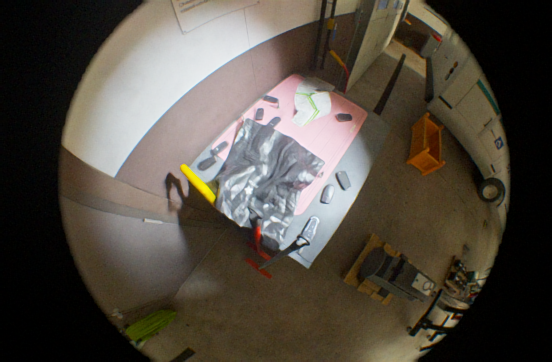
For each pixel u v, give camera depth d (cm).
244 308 127.5
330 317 123.6
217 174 57.7
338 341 111.5
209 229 116.3
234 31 35.3
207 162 59.0
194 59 32.9
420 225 151.9
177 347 96.8
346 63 138.5
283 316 125.2
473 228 141.8
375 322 116.7
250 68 53.3
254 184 56.9
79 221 19.1
